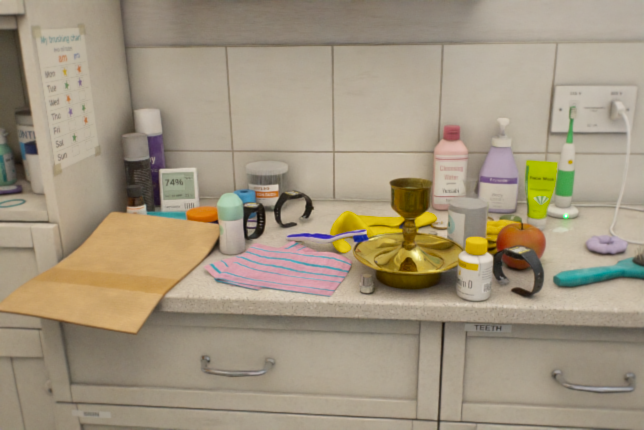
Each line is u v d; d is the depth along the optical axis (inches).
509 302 31.85
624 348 33.02
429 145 47.74
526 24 44.65
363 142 48.18
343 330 34.09
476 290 31.65
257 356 35.47
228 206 37.71
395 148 48.08
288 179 49.72
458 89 46.21
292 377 35.66
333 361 35.06
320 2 45.61
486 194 45.67
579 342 33.18
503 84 45.77
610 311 31.05
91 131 42.19
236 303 33.04
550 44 44.58
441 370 34.71
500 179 45.02
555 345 33.37
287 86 47.42
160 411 37.02
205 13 46.69
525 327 32.94
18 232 38.03
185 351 35.85
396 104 47.02
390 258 34.41
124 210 47.79
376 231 42.28
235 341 35.31
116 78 45.99
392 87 46.66
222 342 35.42
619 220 44.00
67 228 39.31
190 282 34.86
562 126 45.86
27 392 42.04
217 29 46.97
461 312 31.88
